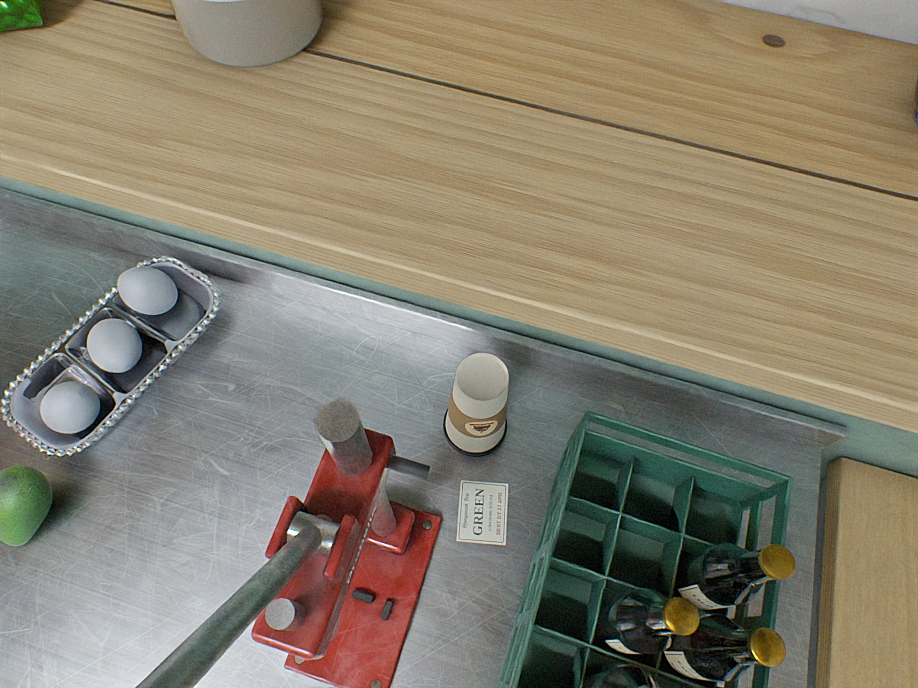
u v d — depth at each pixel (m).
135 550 0.779
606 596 0.764
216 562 0.775
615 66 0.365
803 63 0.370
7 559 0.771
